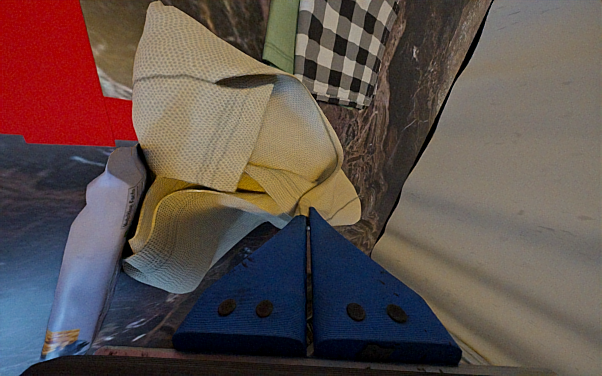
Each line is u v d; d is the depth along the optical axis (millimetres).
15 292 93
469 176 294
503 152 267
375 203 327
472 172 292
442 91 283
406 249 399
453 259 322
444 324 347
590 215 203
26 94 69
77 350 75
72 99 76
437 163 333
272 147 119
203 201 113
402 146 287
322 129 125
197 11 86
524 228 247
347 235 317
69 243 59
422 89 244
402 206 399
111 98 82
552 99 224
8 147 72
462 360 292
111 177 54
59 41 68
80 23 69
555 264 236
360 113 190
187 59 67
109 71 79
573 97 212
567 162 222
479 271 293
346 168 221
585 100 206
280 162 118
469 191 288
